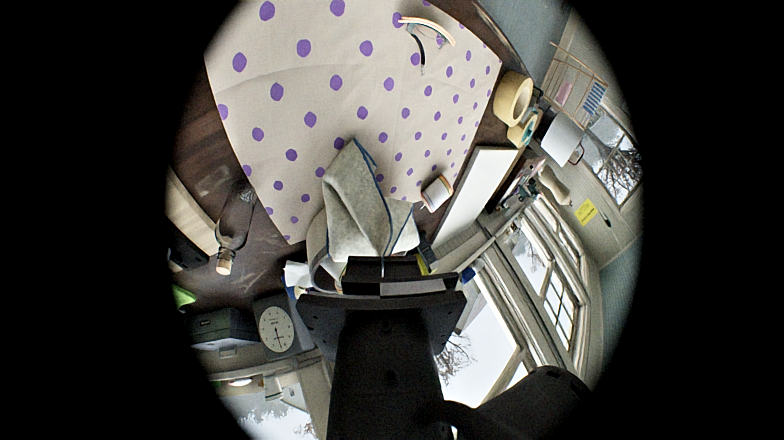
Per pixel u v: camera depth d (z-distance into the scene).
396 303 0.066
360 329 0.059
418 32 0.114
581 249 1.240
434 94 0.186
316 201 0.204
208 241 0.095
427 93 0.180
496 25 0.127
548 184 1.572
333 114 0.140
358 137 0.177
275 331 0.251
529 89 0.203
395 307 0.064
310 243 0.199
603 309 0.608
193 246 0.073
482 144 0.345
